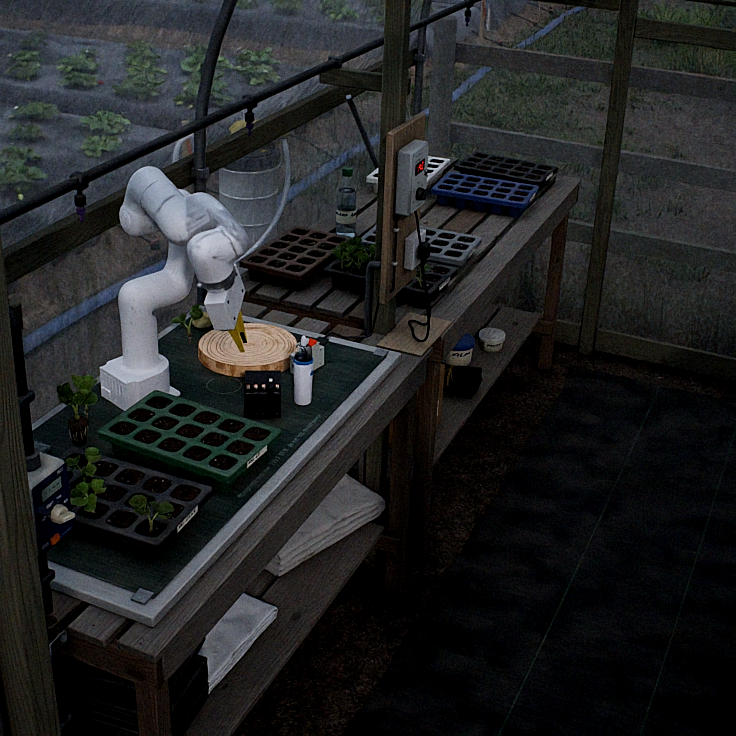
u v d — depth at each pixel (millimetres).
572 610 3174
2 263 1226
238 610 2725
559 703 2845
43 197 1866
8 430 1295
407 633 3080
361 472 3215
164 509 2051
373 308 2971
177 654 1952
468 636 3068
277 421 2510
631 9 3991
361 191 3975
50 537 1613
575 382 4384
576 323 4576
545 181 4000
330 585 2884
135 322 2479
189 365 2730
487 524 3535
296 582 2890
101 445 2398
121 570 2026
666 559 3394
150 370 2539
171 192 2279
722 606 3197
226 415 2407
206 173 3061
